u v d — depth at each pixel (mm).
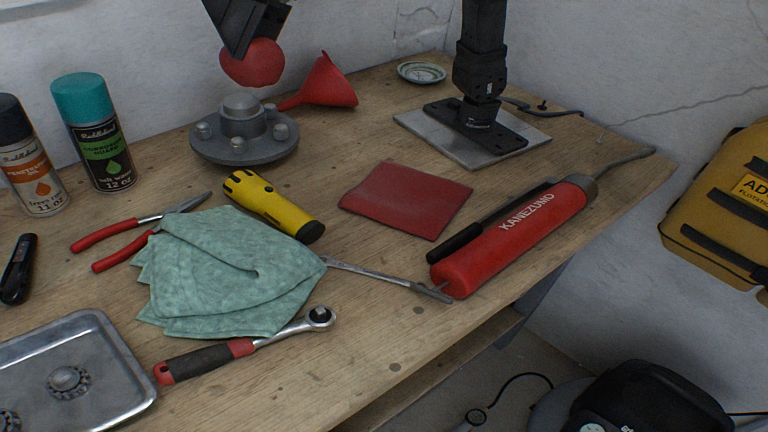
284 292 582
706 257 902
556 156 888
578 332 1428
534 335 1566
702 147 899
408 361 566
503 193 798
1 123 545
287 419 502
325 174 794
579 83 1007
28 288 570
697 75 834
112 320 566
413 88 1019
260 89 925
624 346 1327
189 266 587
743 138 745
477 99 819
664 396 1040
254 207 690
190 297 567
